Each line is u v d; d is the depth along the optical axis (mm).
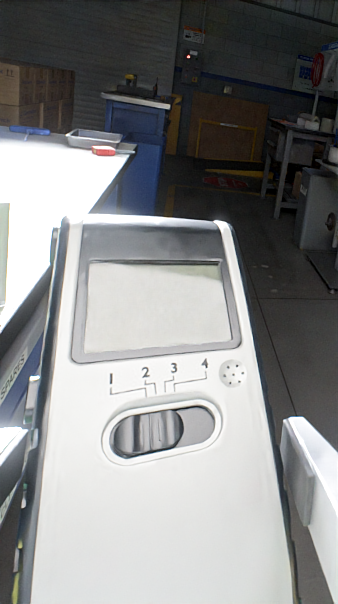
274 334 2039
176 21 5729
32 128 1142
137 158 3063
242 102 6403
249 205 4270
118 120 3489
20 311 381
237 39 6138
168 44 5811
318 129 4147
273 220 3920
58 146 1061
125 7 5519
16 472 107
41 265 455
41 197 666
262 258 2958
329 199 3235
